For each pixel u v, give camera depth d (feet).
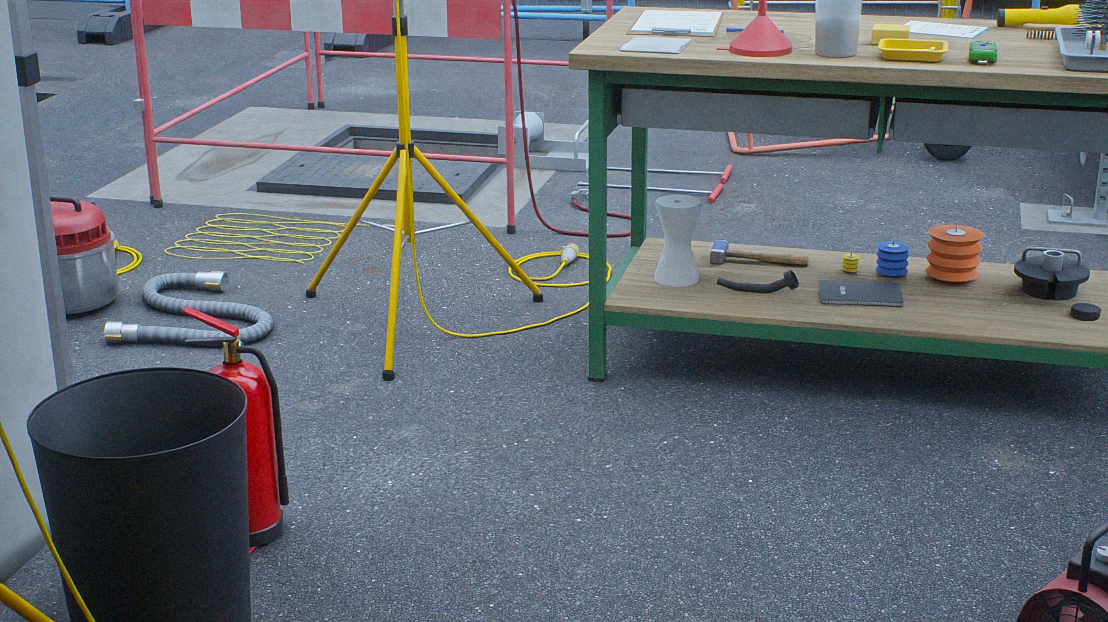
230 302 15.182
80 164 19.919
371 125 21.650
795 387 13.147
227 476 8.835
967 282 13.458
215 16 17.100
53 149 20.625
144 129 17.935
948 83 11.523
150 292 15.060
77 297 14.683
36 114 9.899
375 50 26.324
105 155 20.315
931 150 19.616
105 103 23.049
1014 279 13.517
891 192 18.413
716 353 13.858
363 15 16.651
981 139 11.965
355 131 21.630
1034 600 8.789
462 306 15.017
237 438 8.879
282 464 10.644
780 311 12.854
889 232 17.009
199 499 8.692
